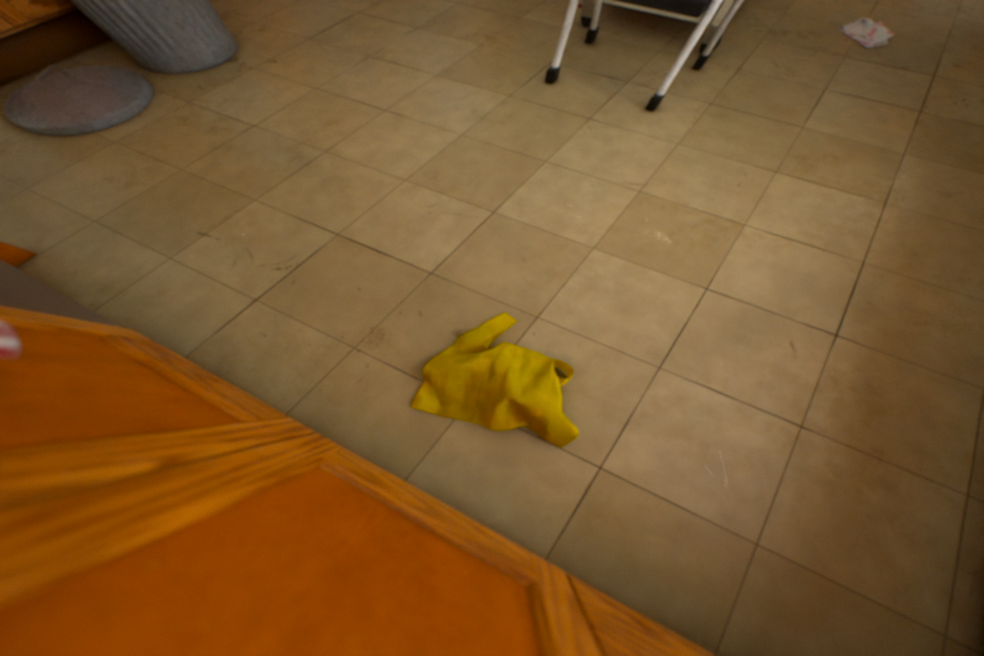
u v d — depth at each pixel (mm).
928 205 704
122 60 950
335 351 568
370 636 171
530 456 496
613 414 521
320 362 560
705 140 794
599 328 585
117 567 146
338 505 280
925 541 448
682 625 412
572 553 444
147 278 633
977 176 740
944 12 1046
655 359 560
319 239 671
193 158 775
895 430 509
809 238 668
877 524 457
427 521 318
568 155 774
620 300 609
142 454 218
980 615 415
